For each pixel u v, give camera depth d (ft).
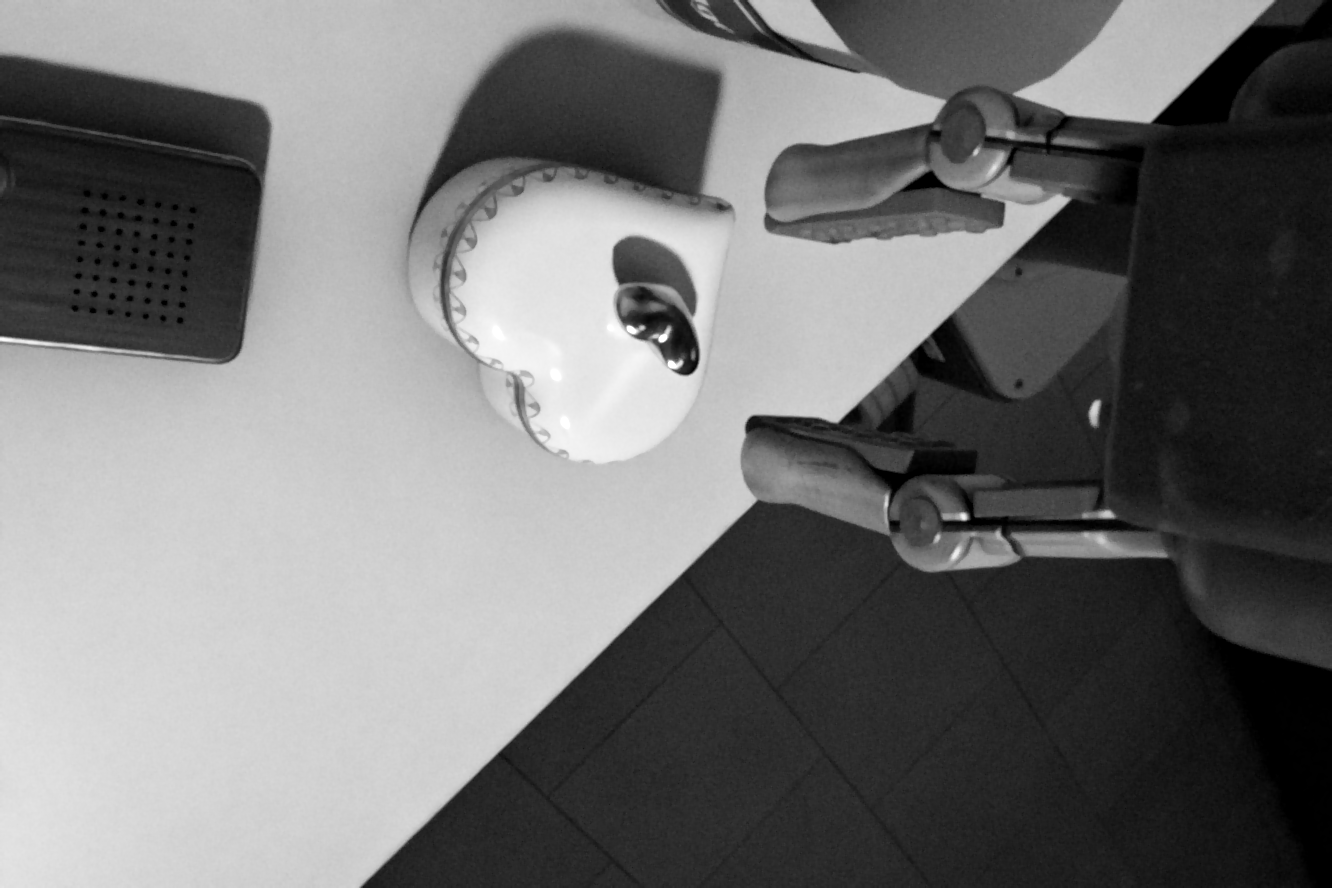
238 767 0.803
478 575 0.853
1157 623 6.294
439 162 0.754
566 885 4.781
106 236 0.633
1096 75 1.014
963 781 5.861
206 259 0.662
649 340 0.685
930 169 0.494
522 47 0.760
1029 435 5.395
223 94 0.681
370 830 0.869
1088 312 3.169
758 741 5.092
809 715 5.202
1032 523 0.447
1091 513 0.431
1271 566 0.333
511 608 0.874
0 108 0.626
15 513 0.688
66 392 0.684
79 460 0.698
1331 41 0.332
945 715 5.655
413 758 0.869
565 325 0.698
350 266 0.745
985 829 6.057
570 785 4.649
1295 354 0.263
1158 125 0.423
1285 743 6.662
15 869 0.744
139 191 0.635
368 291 0.755
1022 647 5.797
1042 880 6.439
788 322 0.927
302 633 0.799
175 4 0.656
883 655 5.330
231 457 0.742
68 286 0.631
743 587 4.807
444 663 0.860
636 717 4.719
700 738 4.921
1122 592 6.067
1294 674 5.968
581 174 0.693
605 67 0.792
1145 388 0.291
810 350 0.946
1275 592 0.333
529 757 4.512
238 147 0.694
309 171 0.717
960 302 1.016
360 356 0.764
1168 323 0.287
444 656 0.858
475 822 4.472
